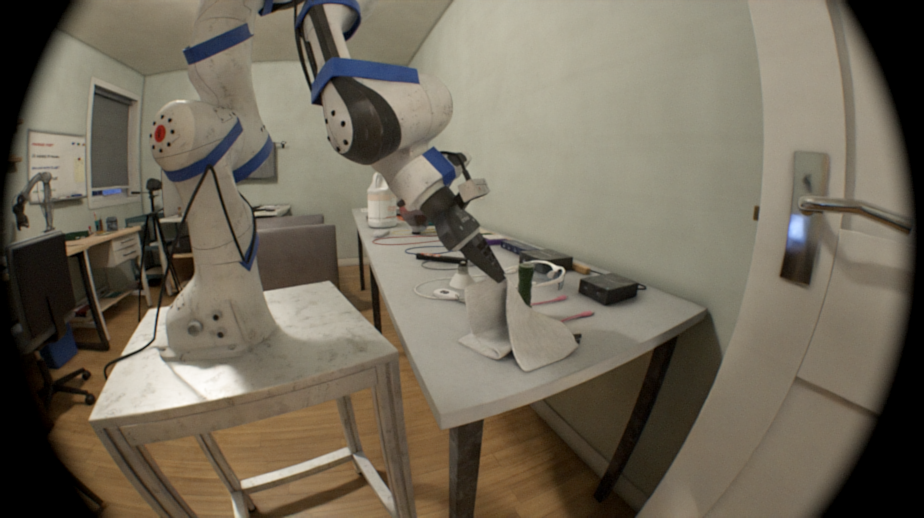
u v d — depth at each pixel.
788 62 0.176
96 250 1.255
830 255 0.167
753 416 0.233
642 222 0.724
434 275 0.784
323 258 1.894
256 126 0.409
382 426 0.451
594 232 0.897
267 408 0.313
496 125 1.424
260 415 0.307
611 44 0.722
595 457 0.844
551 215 1.095
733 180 0.474
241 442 0.854
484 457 0.955
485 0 1.382
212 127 0.298
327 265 1.918
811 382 0.171
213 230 0.351
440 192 0.427
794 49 0.163
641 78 0.656
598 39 0.763
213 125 0.300
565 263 0.831
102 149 1.561
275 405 0.320
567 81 0.930
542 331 0.448
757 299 0.253
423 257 0.927
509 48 1.236
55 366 0.691
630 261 0.769
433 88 0.352
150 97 2.054
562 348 0.416
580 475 0.832
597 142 0.848
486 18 1.399
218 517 0.511
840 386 0.135
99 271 1.520
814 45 0.138
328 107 0.298
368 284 2.824
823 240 0.175
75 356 0.879
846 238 0.148
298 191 3.029
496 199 1.482
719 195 0.511
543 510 0.707
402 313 0.551
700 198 0.557
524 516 0.691
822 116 0.156
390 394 0.446
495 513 0.710
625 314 0.540
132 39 1.256
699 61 0.489
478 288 0.444
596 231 0.889
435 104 0.354
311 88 0.316
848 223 0.150
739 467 0.229
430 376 0.365
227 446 0.811
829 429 0.136
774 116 0.212
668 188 0.638
